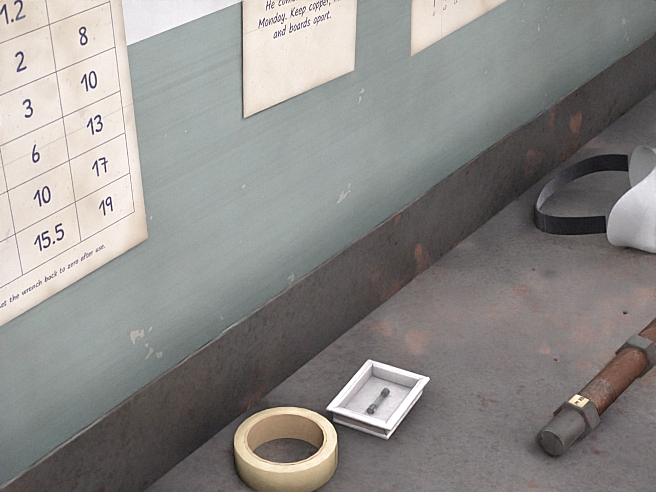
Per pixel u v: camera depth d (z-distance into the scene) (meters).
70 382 0.813
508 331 1.056
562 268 1.155
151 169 0.817
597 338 1.046
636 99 1.519
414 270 1.130
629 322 1.069
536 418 0.944
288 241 0.991
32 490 0.762
